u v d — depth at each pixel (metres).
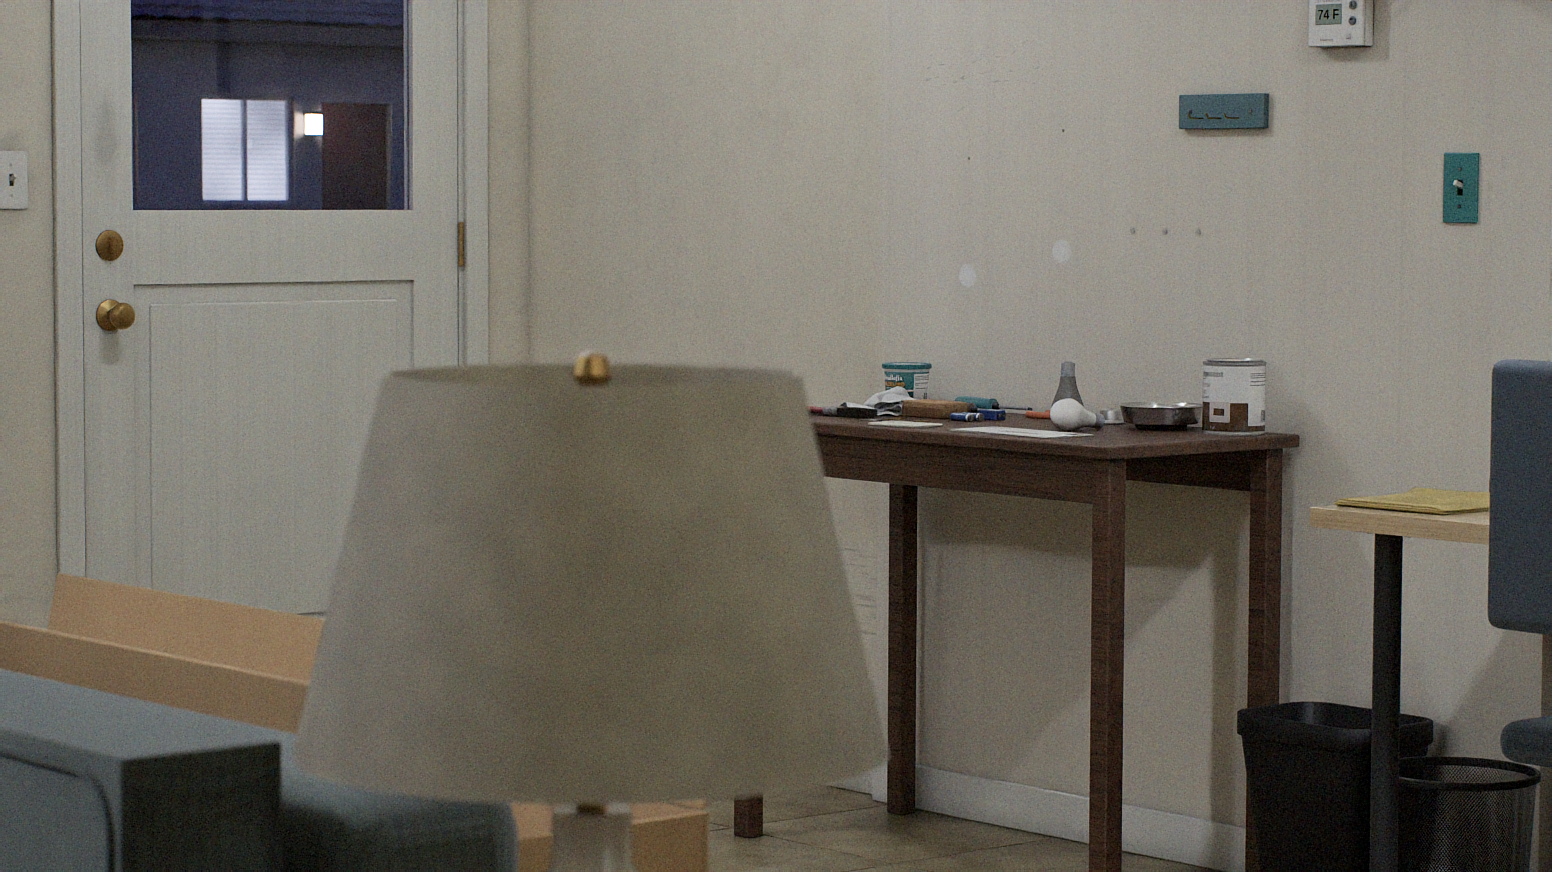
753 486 1.885
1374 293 5.984
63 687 2.878
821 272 7.118
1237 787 6.269
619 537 1.846
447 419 1.877
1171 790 6.391
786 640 1.881
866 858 6.396
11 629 3.304
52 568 7.153
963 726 6.800
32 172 7.073
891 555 6.816
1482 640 5.842
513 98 7.814
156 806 2.305
